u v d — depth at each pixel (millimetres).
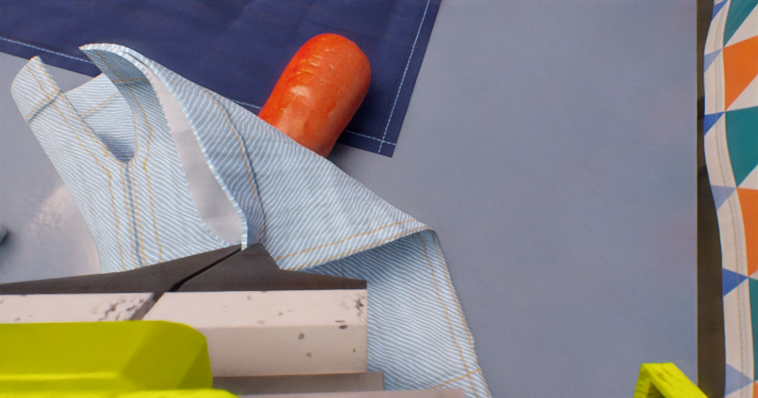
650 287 201
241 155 142
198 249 158
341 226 158
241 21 243
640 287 201
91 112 210
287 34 241
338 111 190
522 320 191
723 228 213
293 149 158
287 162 155
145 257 158
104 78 218
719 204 217
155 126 163
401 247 190
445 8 258
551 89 241
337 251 152
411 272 190
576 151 227
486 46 249
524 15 261
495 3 263
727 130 219
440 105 232
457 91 236
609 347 189
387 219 169
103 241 164
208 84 225
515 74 243
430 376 177
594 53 253
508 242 205
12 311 70
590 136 231
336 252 152
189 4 245
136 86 153
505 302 194
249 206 139
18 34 229
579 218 212
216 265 102
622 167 225
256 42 238
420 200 210
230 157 138
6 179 199
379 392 56
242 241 130
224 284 85
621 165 225
